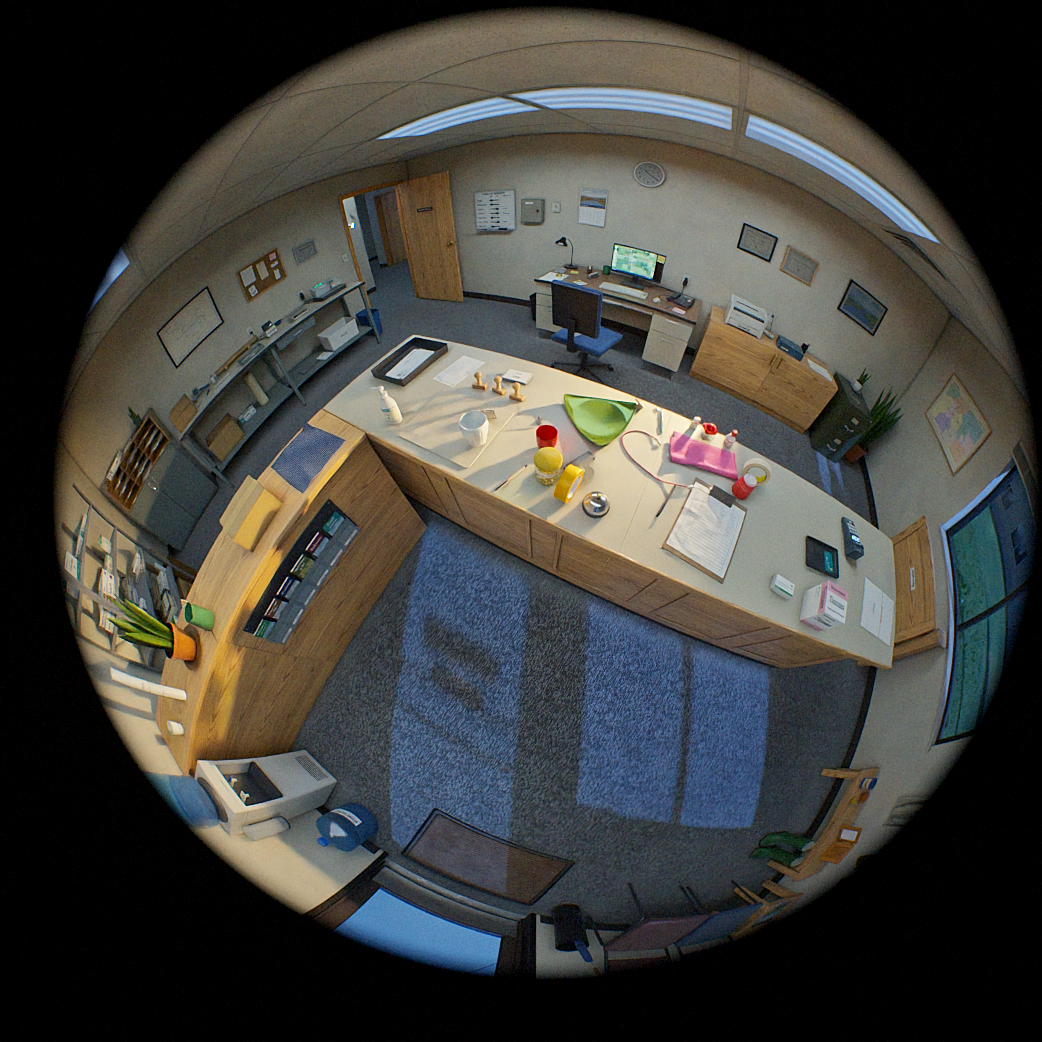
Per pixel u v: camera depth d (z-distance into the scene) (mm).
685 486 953
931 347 929
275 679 891
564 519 893
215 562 723
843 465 2335
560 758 1189
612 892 554
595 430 1071
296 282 2051
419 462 1023
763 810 786
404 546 1722
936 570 841
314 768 879
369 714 1238
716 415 2556
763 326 2003
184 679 403
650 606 1363
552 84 409
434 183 2154
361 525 1298
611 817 957
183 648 425
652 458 1023
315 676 1195
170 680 354
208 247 747
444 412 1118
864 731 816
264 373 2291
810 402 2196
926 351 1019
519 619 1617
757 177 1093
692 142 1011
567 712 1339
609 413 1122
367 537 1369
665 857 714
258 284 1615
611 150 1495
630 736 1250
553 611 1646
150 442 982
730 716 1254
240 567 734
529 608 1653
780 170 782
